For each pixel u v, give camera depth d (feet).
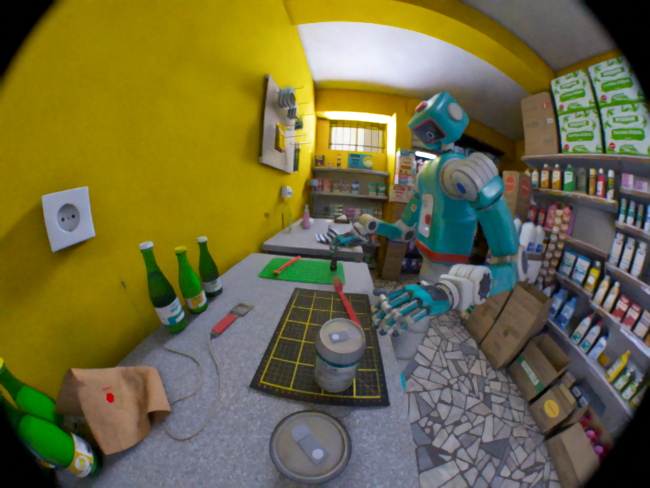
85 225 0.260
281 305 1.242
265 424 0.410
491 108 3.088
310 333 0.971
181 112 0.774
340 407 0.516
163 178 0.822
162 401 0.305
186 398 0.406
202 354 0.685
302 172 5.182
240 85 1.325
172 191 0.933
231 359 0.710
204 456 0.187
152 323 0.745
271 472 0.207
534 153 1.735
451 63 2.132
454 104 0.713
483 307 3.065
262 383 0.603
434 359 2.847
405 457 0.237
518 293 1.930
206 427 0.316
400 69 3.350
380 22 1.444
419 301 0.483
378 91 5.087
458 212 1.022
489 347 2.370
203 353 0.694
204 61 0.698
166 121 0.679
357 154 6.225
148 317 0.720
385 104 5.323
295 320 1.080
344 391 0.591
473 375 2.049
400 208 5.770
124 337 0.481
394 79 4.011
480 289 0.489
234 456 0.236
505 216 0.594
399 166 5.437
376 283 6.576
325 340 0.543
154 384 0.352
